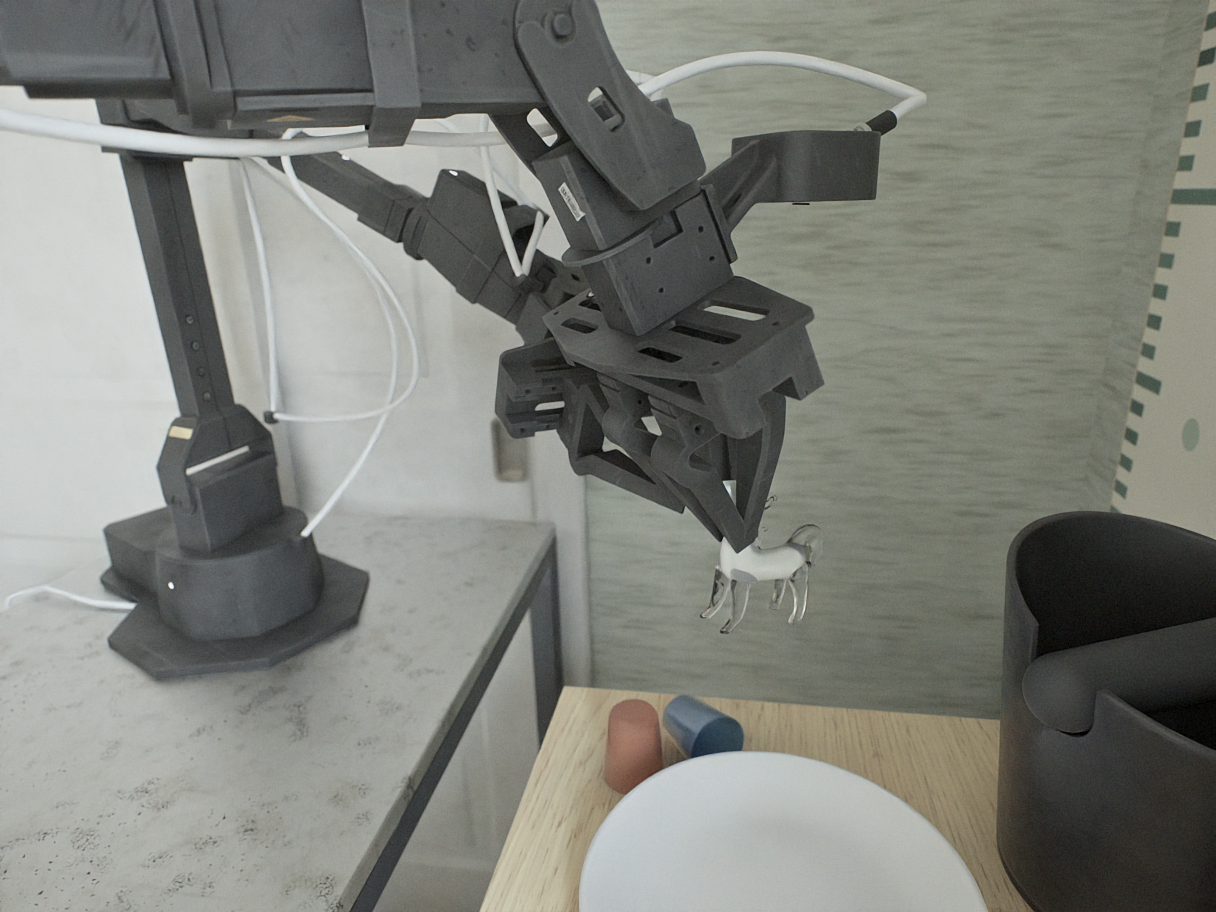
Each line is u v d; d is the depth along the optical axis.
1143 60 0.701
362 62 0.224
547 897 0.389
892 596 0.903
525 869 0.405
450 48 0.227
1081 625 0.426
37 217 0.937
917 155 0.754
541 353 0.426
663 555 0.933
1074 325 0.780
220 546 0.660
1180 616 0.412
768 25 0.739
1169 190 0.676
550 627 0.919
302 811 0.484
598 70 0.243
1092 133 0.725
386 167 0.892
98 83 0.199
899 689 0.940
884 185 0.767
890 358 0.818
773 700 0.973
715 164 0.785
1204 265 0.599
